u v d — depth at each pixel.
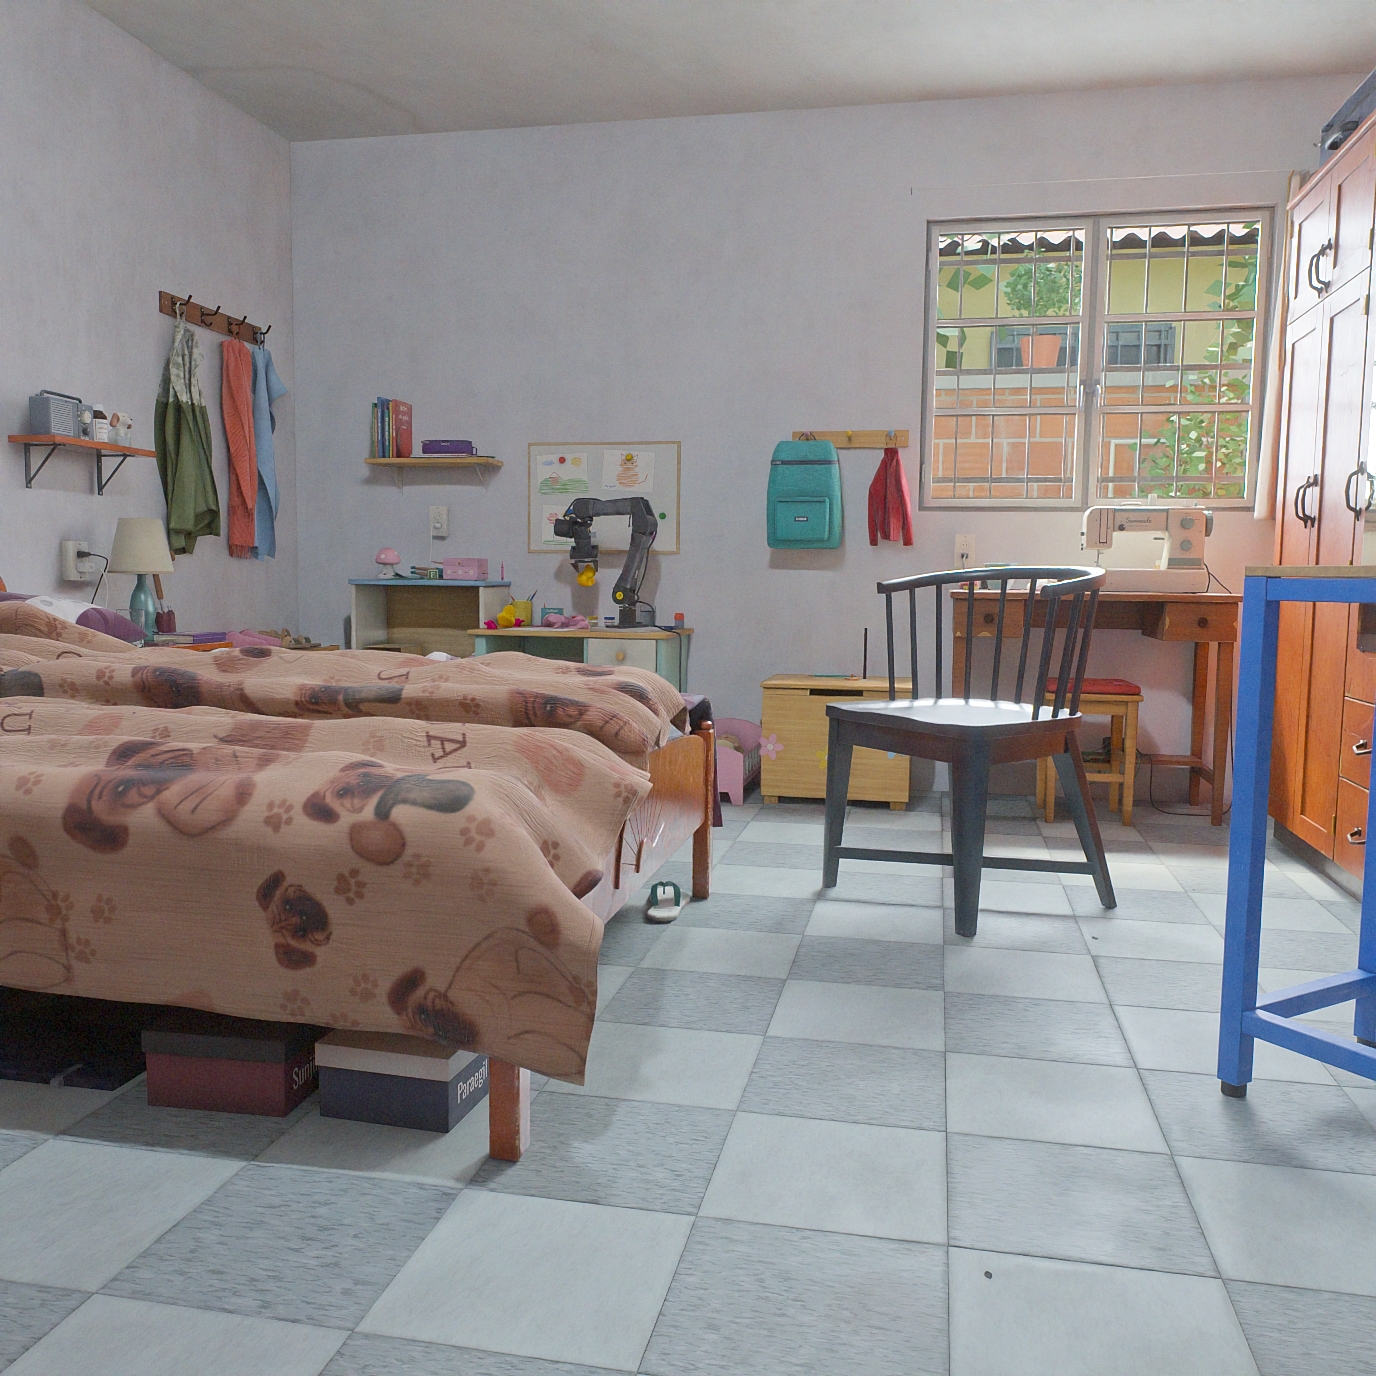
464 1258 1.380
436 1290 1.317
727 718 4.552
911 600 3.156
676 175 4.464
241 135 4.427
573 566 4.408
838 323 4.394
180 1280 1.330
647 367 4.549
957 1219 1.477
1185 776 4.294
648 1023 2.112
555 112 4.413
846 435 4.344
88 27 3.629
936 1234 1.442
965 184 4.264
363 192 4.712
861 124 4.316
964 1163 1.619
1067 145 4.186
